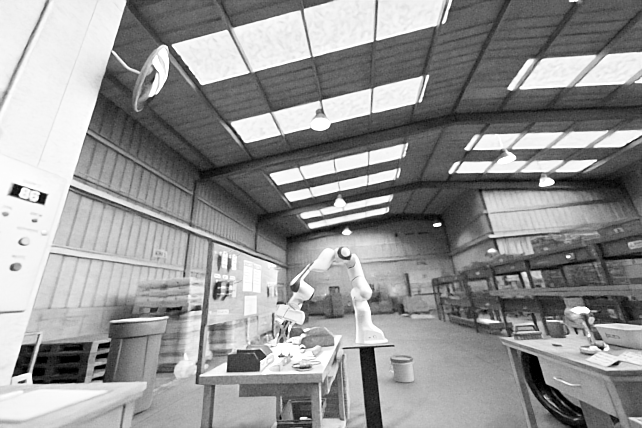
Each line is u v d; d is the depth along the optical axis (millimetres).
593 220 11702
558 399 2418
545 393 2457
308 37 5118
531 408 1572
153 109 6328
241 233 11919
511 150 10420
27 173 1018
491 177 12755
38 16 1248
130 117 6384
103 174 5531
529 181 12496
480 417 2398
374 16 4991
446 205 16950
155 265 6683
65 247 4663
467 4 5254
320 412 1151
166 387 3847
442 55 6299
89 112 1450
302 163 9928
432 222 18560
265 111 7038
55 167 1254
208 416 1204
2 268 918
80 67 1426
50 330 4269
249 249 12621
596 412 1557
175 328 5099
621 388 982
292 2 4641
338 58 5915
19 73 1132
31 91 1189
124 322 3077
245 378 1221
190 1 4360
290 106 7020
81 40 1447
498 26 5622
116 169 5853
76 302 4755
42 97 1230
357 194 13433
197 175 8943
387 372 3941
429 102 7855
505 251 11778
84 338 4174
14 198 971
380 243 18572
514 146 10196
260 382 1207
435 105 8069
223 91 6185
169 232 7329
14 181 976
